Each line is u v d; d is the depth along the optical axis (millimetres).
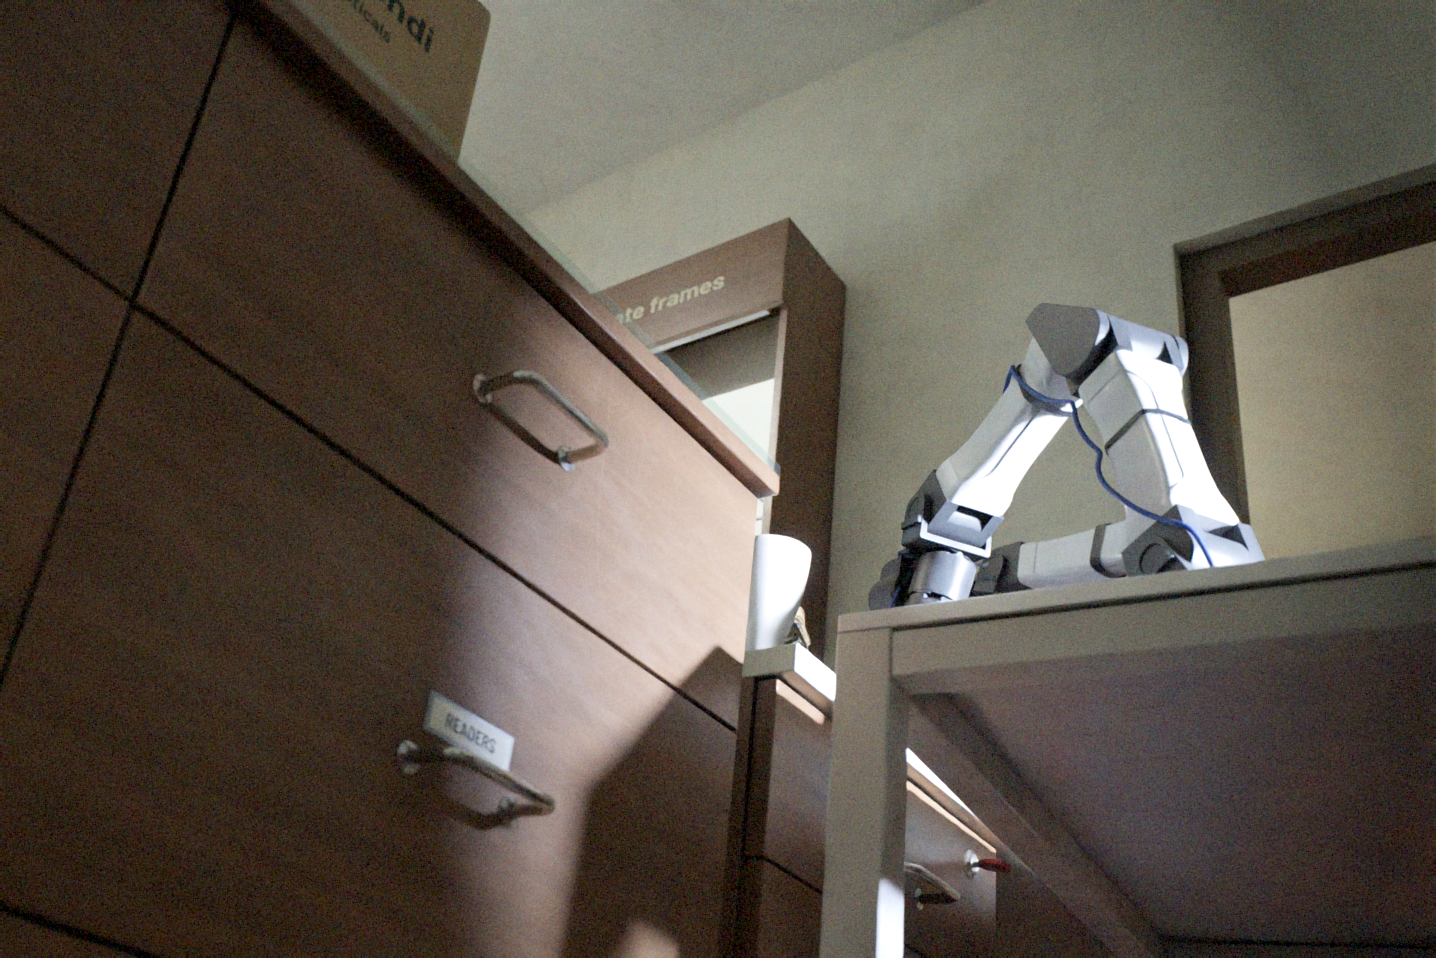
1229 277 2412
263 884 643
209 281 686
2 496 577
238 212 710
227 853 631
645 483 958
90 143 646
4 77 616
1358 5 2404
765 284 2754
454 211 850
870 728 900
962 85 2983
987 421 1332
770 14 3187
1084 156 2668
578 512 891
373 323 773
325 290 749
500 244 870
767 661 1065
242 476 679
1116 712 975
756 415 2895
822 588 2607
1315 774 1004
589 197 3777
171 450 649
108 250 642
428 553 773
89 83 652
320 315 742
